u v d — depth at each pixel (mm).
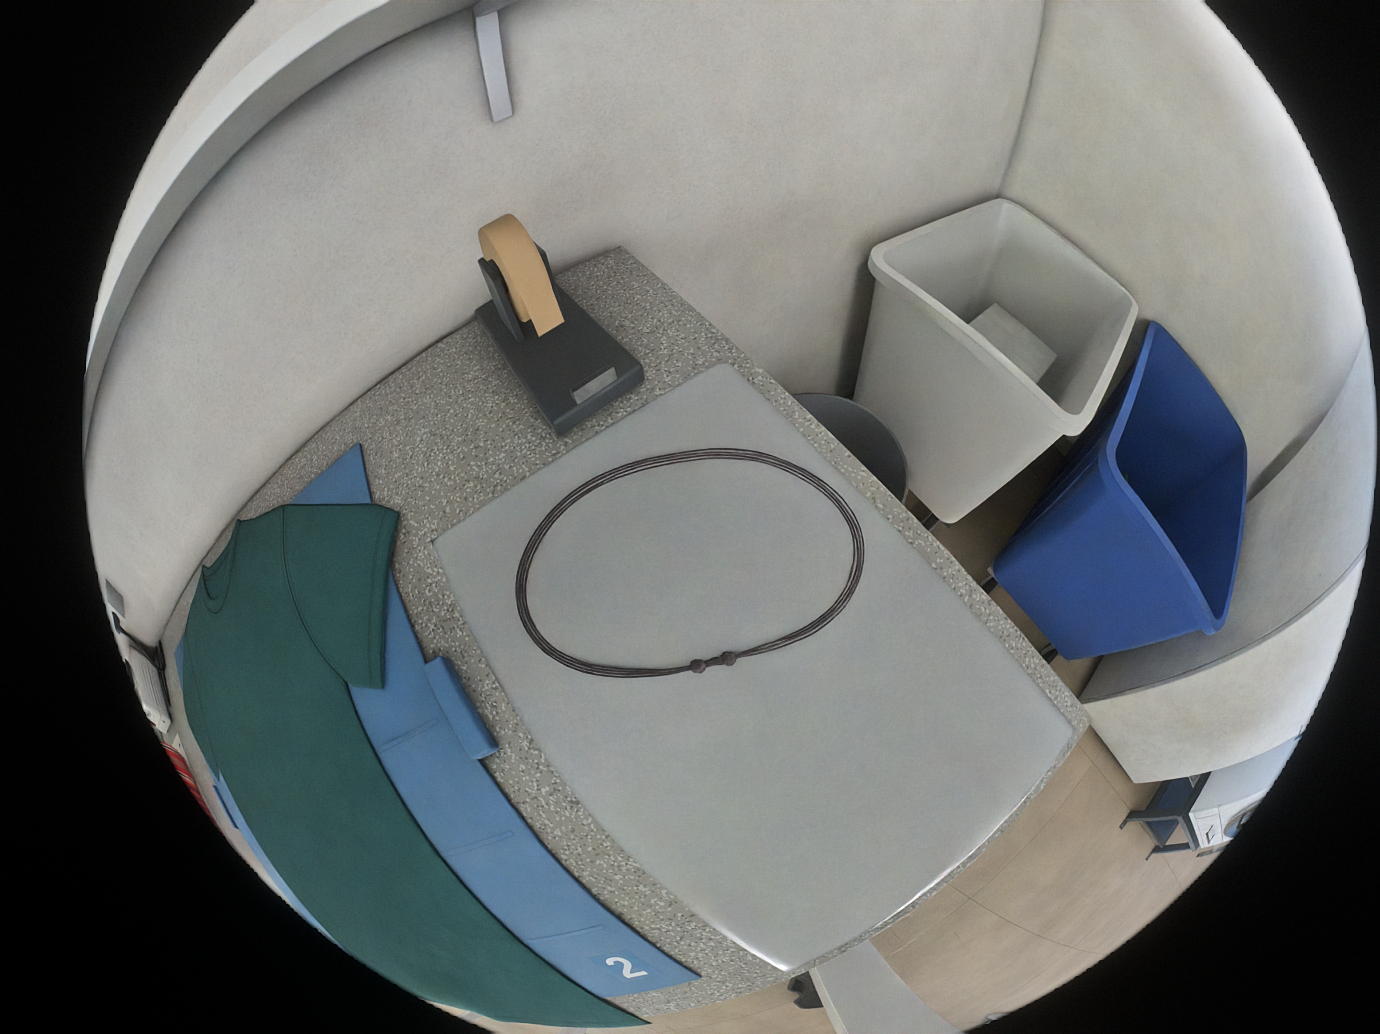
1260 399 529
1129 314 810
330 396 368
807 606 296
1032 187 994
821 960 126
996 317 1212
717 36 360
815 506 336
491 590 294
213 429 233
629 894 171
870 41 457
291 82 65
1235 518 507
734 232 635
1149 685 606
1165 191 590
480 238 338
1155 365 871
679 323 437
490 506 331
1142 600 577
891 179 759
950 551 1237
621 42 313
